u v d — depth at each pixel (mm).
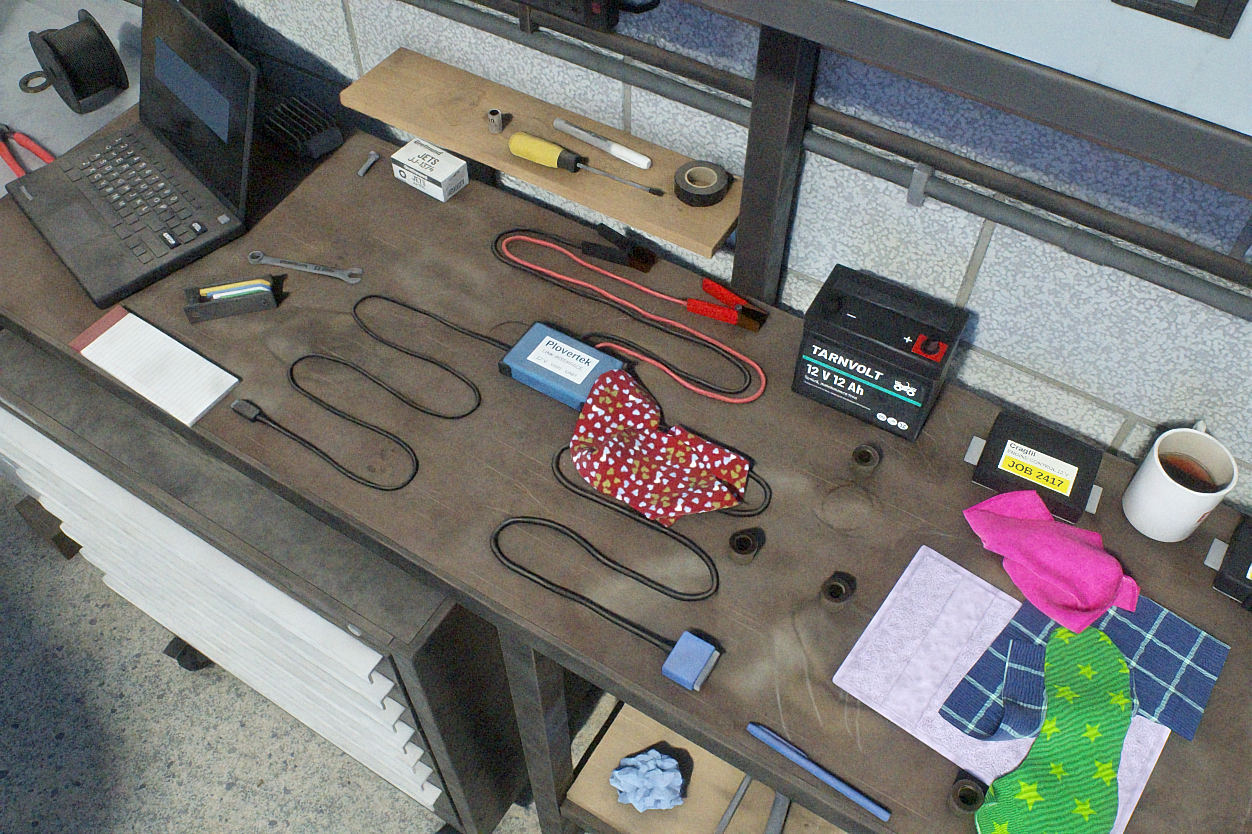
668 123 1241
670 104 1219
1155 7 498
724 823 1435
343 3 1409
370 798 1792
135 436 1220
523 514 1076
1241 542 1021
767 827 1431
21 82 1625
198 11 1476
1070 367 1167
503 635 1080
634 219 1200
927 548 1046
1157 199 970
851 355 1082
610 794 1481
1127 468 1112
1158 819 886
